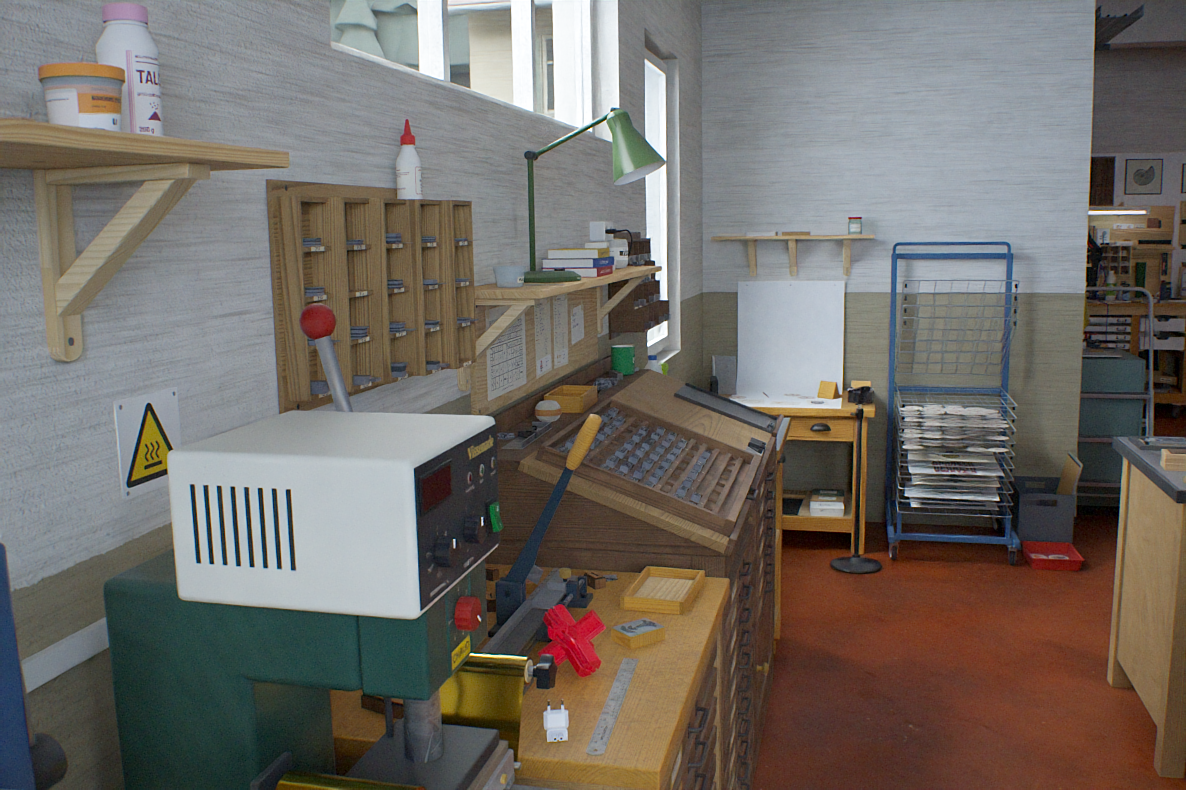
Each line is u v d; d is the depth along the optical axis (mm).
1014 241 5568
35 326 1103
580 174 3302
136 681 1059
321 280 1658
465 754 1088
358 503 923
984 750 3327
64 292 1104
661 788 1470
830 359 5869
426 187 2122
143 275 1275
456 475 1010
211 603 1023
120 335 1236
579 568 2234
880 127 5641
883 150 5655
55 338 1115
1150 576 3348
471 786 1058
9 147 825
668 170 5147
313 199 1588
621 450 2444
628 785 1391
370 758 1081
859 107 5651
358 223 1733
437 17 2417
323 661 1003
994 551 5376
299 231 1550
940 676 3893
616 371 3442
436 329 1894
